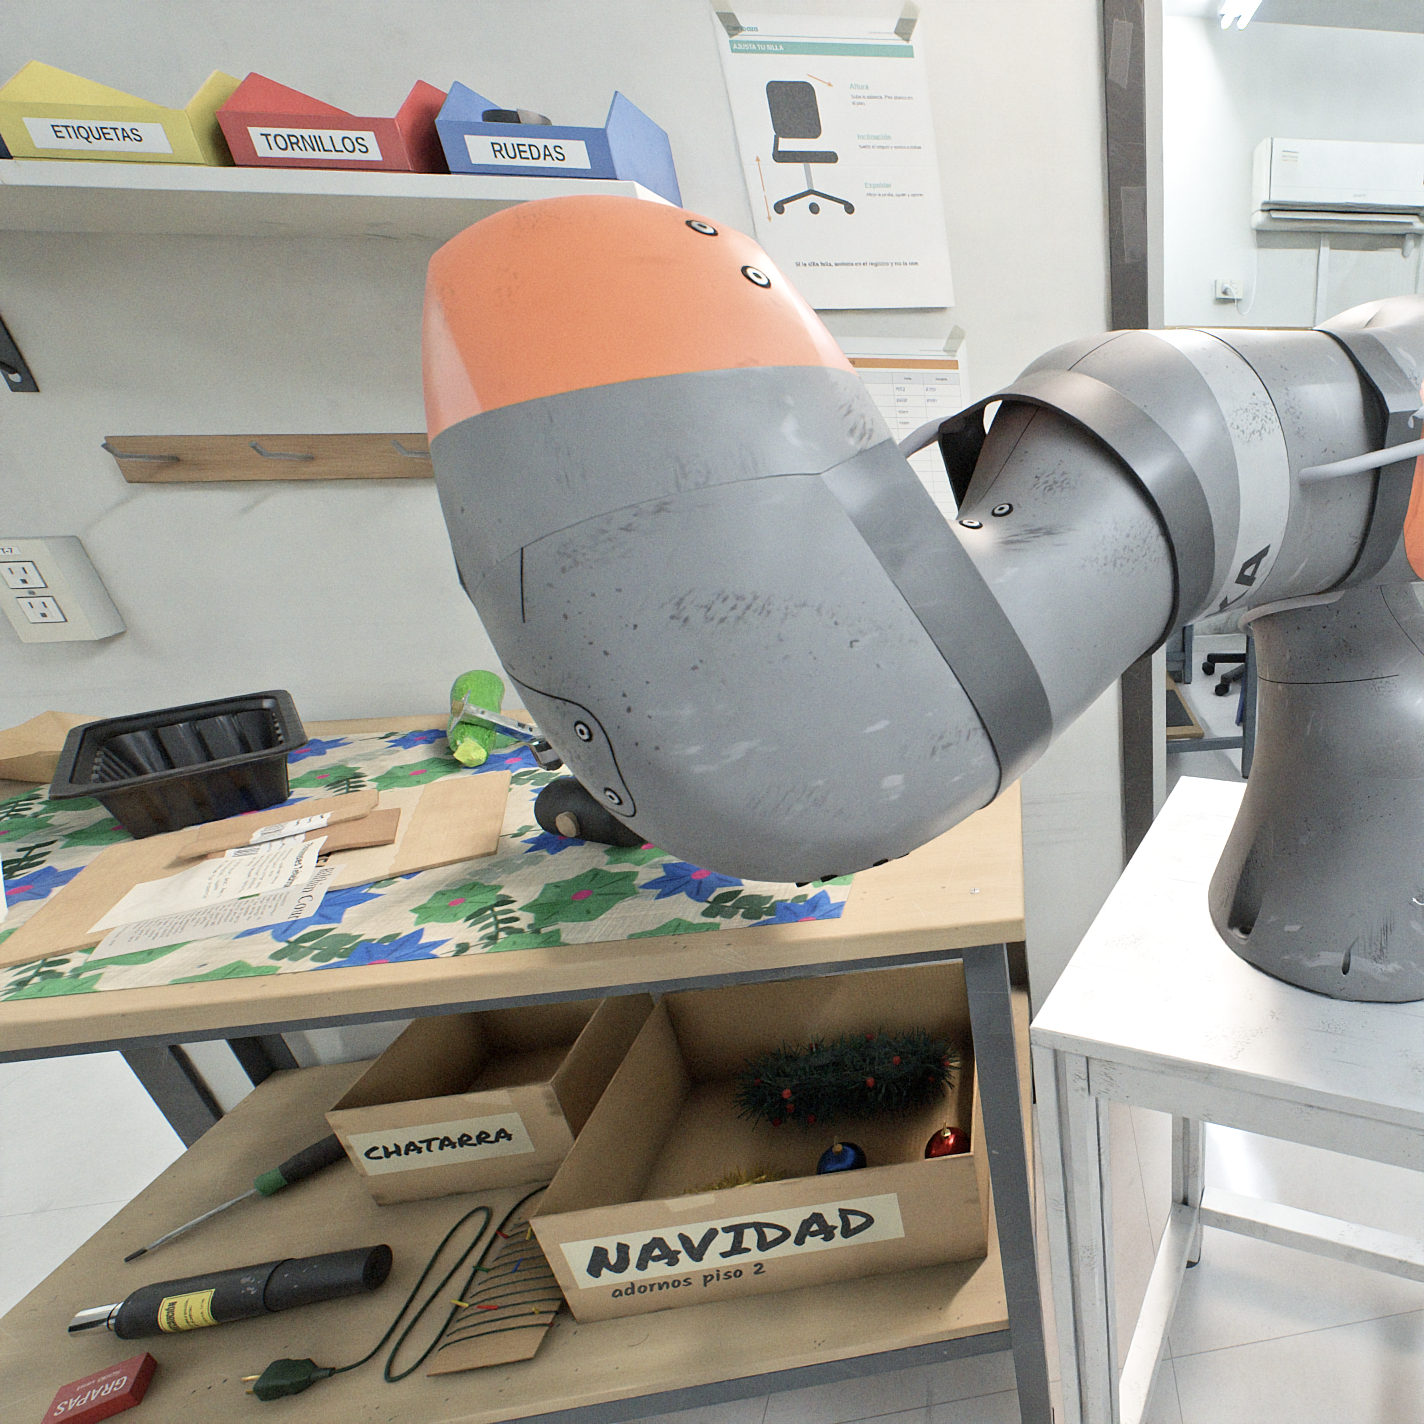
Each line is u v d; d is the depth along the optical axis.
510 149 0.709
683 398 0.206
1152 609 0.314
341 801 0.793
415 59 0.825
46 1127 1.420
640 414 0.202
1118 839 1.331
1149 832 0.778
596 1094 1.075
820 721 0.223
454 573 1.015
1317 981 0.561
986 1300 0.892
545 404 0.198
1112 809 1.307
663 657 0.205
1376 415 0.368
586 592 0.201
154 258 0.852
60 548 0.917
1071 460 0.297
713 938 0.608
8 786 0.861
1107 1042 0.523
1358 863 0.543
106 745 0.836
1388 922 0.546
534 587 0.203
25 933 0.611
